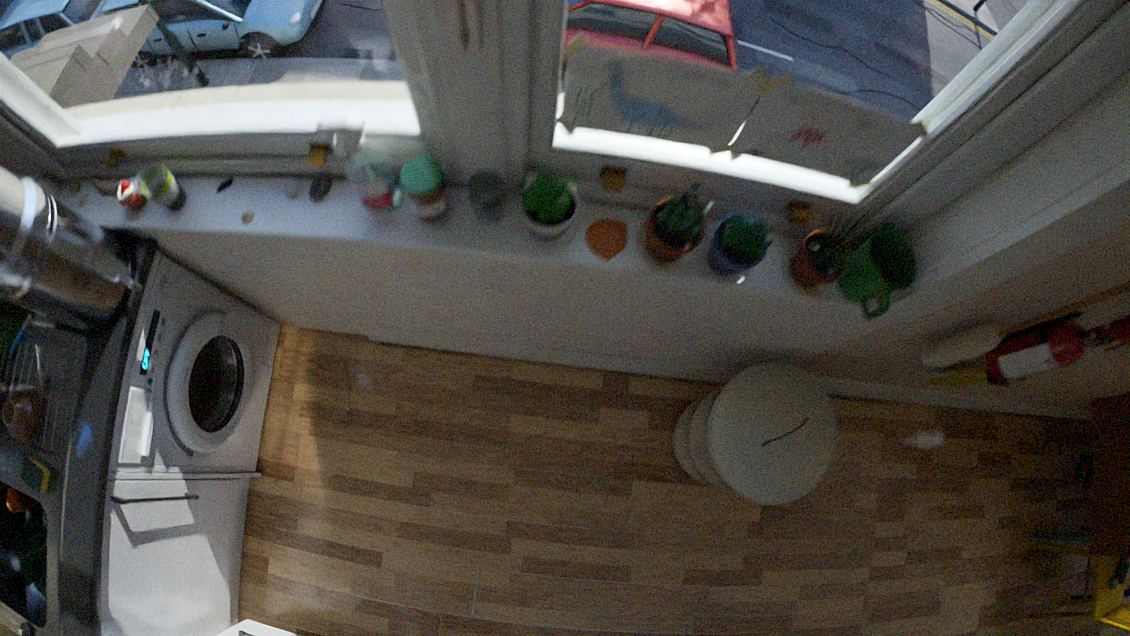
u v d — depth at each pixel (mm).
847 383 1737
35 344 954
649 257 956
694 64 641
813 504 1817
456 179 970
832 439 1312
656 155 871
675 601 1725
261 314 1712
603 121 808
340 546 1733
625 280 1029
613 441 1858
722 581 1745
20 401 865
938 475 1850
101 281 889
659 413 1886
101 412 928
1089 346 712
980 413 1925
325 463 1801
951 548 1772
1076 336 744
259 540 1719
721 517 1802
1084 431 1912
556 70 676
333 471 1796
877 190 814
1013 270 635
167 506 1193
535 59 650
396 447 1827
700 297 1066
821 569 1757
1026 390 1524
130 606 983
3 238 595
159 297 1125
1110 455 1355
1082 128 416
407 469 1810
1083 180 427
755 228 844
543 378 1903
